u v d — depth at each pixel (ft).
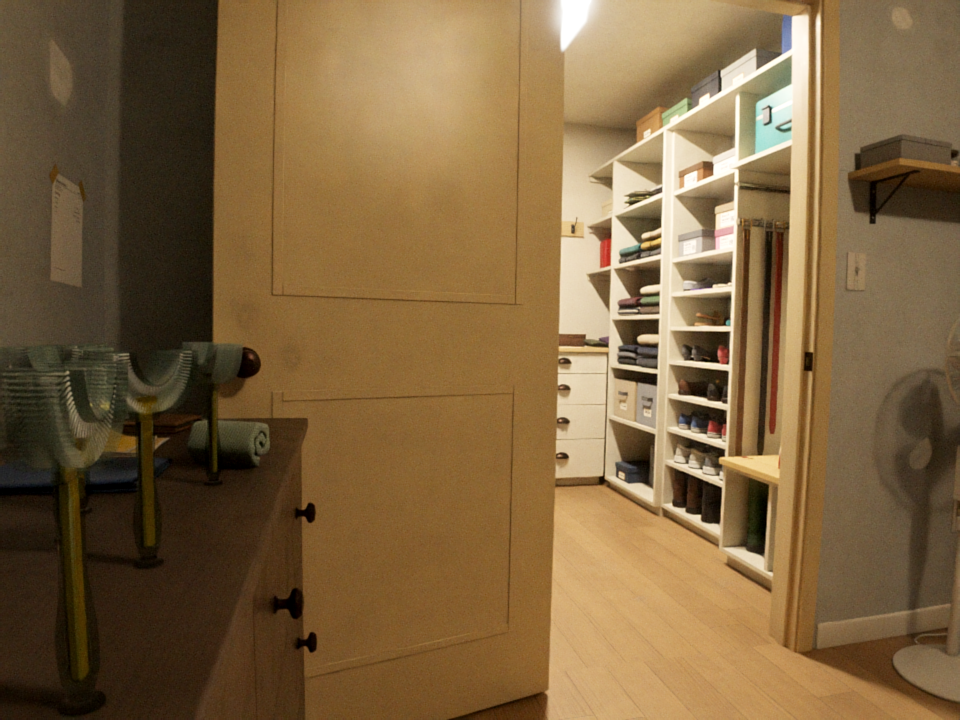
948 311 6.420
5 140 3.160
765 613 7.144
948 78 6.259
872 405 6.263
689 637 6.576
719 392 9.723
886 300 6.225
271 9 4.080
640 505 11.770
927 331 6.370
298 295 4.282
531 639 5.376
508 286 5.057
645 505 11.624
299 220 4.263
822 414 6.080
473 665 5.120
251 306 4.152
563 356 12.845
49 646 1.040
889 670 5.818
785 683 5.646
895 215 6.192
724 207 9.485
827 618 6.310
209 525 1.747
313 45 4.226
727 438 9.142
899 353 6.302
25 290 3.436
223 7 3.941
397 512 4.727
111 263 4.661
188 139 4.726
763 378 9.034
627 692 5.533
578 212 14.104
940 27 6.204
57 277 3.837
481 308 4.955
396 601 4.766
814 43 5.960
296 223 4.254
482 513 5.071
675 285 10.790
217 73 3.955
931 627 6.617
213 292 4.037
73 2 3.897
